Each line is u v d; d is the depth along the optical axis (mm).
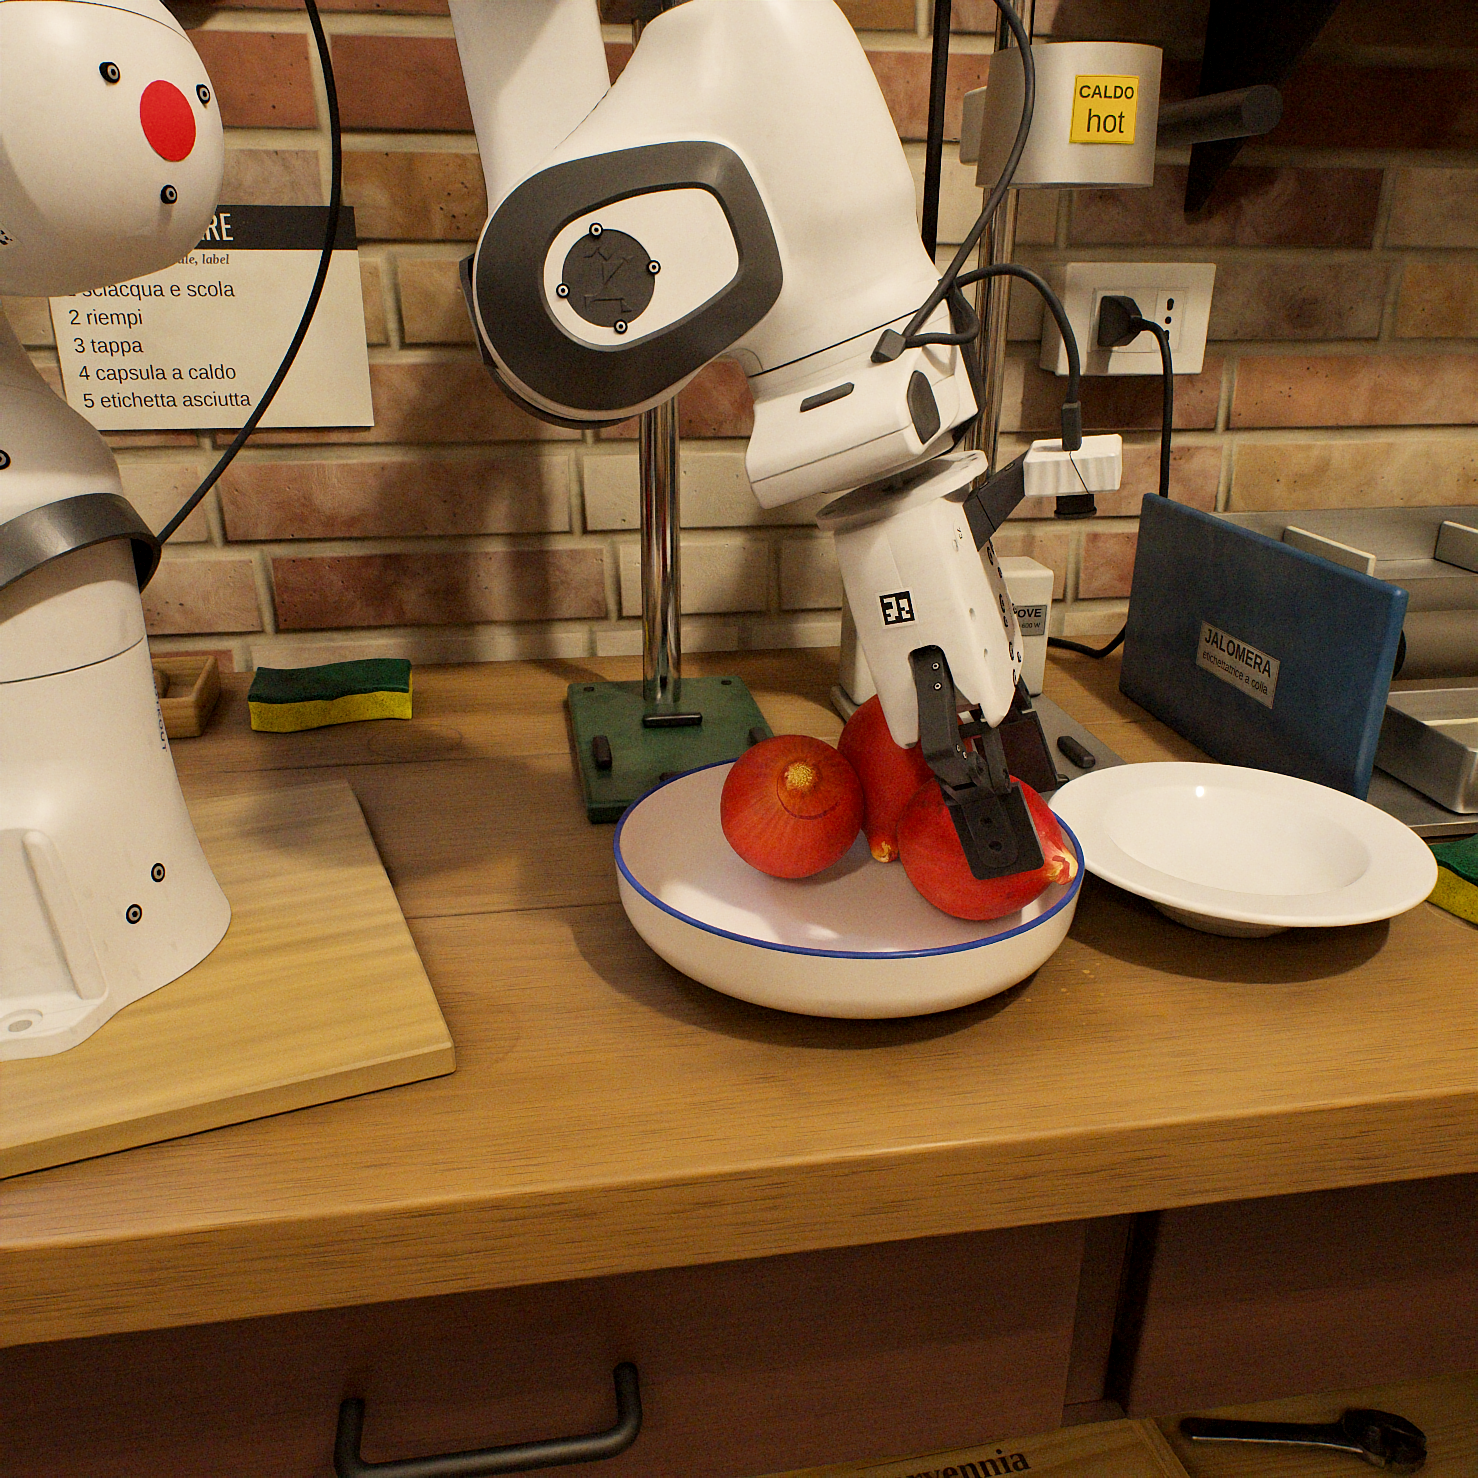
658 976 583
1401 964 597
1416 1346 607
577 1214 459
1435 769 735
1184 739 868
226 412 925
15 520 465
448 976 582
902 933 604
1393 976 587
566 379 465
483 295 461
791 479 460
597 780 760
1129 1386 588
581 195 442
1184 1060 526
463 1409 523
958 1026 548
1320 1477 1099
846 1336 543
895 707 525
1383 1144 513
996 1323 555
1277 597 751
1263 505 1092
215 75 851
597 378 463
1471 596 768
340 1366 504
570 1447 491
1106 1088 508
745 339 483
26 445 474
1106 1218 564
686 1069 518
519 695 943
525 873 678
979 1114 492
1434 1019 555
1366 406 1076
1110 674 998
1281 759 756
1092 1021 552
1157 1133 491
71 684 499
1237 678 797
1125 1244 572
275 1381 502
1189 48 950
